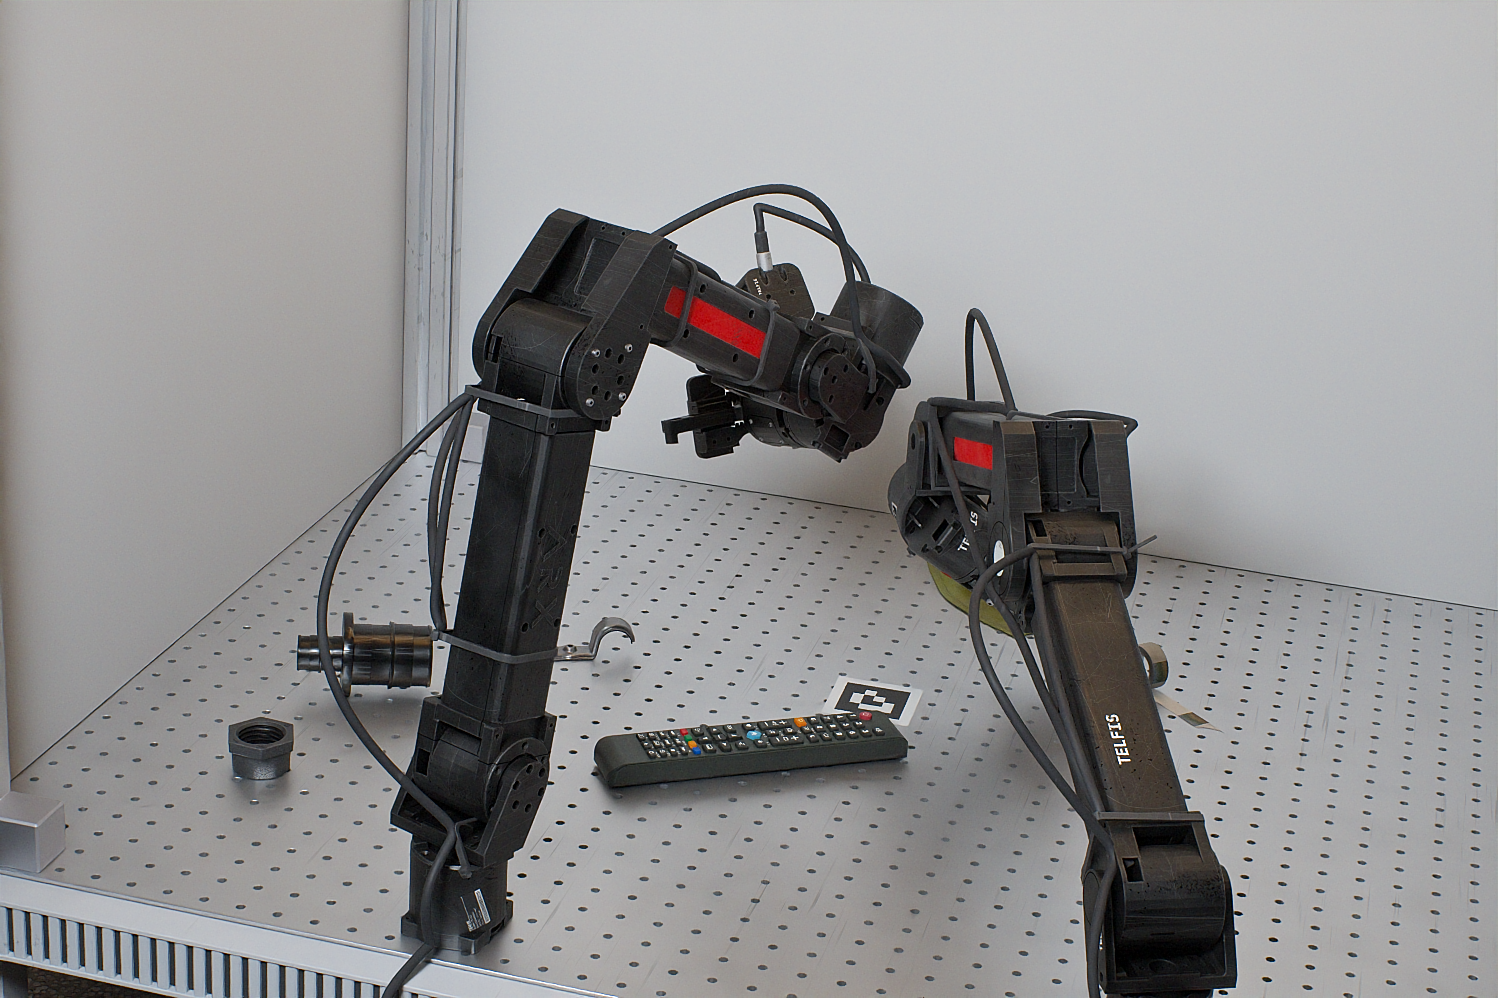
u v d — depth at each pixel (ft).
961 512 5.779
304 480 7.213
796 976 5.293
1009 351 7.424
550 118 7.550
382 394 7.687
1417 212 6.987
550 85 7.515
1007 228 7.302
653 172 7.523
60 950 5.396
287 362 6.972
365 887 5.509
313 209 6.981
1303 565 7.412
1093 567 5.440
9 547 5.665
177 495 6.441
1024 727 4.925
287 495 7.113
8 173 5.415
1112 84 7.085
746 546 7.391
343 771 5.984
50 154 5.572
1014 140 7.210
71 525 5.927
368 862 5.607
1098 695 5.225
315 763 6.011
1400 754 6.421
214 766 5.966
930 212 7.345
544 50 7.483
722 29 7.322
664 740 6.071
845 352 5.806
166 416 6.313
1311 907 5.690
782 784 6.064
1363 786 6.247
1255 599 7.272
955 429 6.078
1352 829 6.039
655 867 5.667
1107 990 4.913
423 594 6.936
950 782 6.128
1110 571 5.439
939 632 6.924
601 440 7.863
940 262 7.388
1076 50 7.079
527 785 5.242
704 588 7.094
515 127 7.588
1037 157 7.210
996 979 5.332
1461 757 6.427
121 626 6.254
